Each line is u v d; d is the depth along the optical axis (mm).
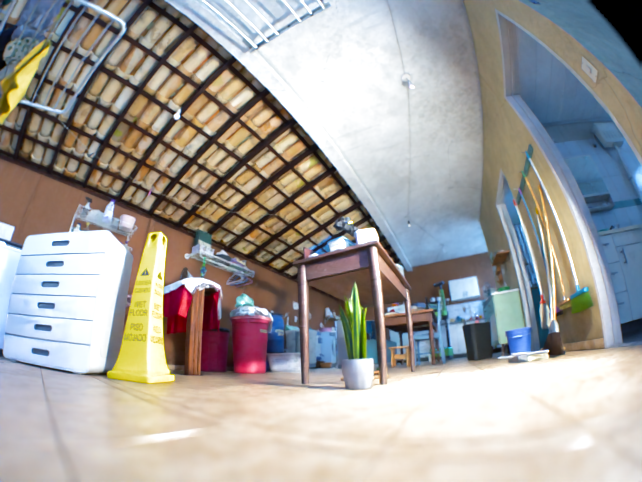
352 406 663
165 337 3133
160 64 1574
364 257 1423
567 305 1207
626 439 85
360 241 1460
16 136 1404
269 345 4328
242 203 3634
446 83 1801
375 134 2662
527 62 1034
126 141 2247
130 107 1925
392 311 3629
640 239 750
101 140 2057
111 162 2404
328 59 1750
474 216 4219
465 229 4742
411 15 1183
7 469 104
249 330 3073
